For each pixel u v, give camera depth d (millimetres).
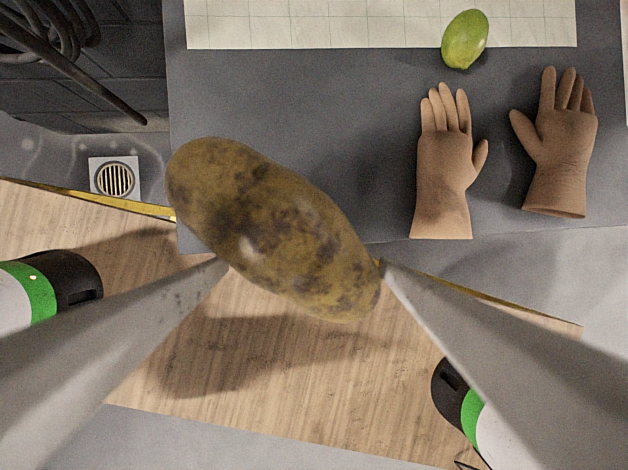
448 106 326
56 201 375
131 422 1146
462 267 1271
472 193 346
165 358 388
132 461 1147
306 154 328
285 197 68
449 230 302
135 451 1148
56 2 508
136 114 442
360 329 412
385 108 336
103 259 380
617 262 1340
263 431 399
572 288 1319
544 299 1307
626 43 364
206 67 318
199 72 317
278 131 325
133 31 590
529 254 1300
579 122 315
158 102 904
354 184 333
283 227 69
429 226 306
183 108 316
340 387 409
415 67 339
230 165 67
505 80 350
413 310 70
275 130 325
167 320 58
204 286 79
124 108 401
